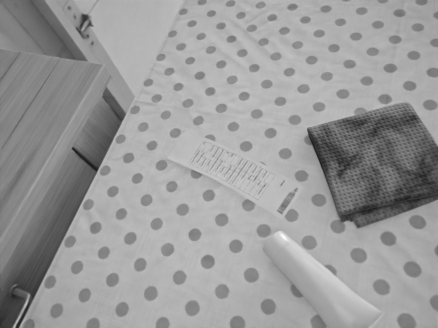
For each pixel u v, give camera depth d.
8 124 0.626
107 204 0.577
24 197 0.548
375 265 0.457
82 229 0.565
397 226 0.473
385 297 0.438
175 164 0.586
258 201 0.527
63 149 0.598
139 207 0.563
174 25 0.739
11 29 1.012
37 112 0.625
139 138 0.625
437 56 0.579
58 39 1.172
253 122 0.592
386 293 0.440
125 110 1.436
